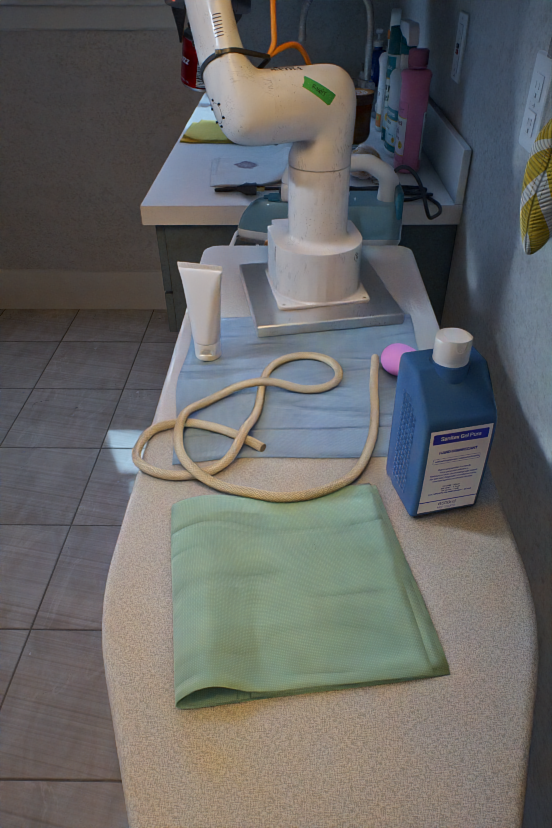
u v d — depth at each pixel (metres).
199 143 1.556
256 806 0.385
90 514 1.806
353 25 2.122
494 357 1.000
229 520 0.551
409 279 0.963
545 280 0.799
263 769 0.402
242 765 0.404
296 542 0.545
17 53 2.199
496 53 1.006
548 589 0.784
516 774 0.399
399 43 1.407
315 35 2.142
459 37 1.210
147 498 0.595
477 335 1.095
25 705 1.362
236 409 0.703
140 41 2.166
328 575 0.516
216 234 1.250
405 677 0.445
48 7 2.102
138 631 0.482
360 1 2.080
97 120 2.325
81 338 2.593
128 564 0.533
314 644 0.465
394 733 0.419
